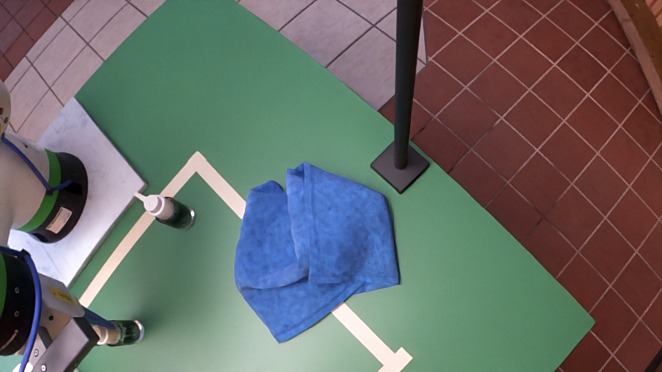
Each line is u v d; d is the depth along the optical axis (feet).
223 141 2.070
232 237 2.053
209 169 2.064
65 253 2.007
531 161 4.595
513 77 4.631
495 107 4.617
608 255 4.559
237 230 2.054
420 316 2.038
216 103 2.077
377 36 4.651
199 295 2.044
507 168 4.592
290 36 4.655
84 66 4.666
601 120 4.613
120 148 2.072
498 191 4.588
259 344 2.035
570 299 2.039
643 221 4.572
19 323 1.067
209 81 2.082
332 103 2.074
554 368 2.028
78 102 2.042
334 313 2.038
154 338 2.037
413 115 4.614
